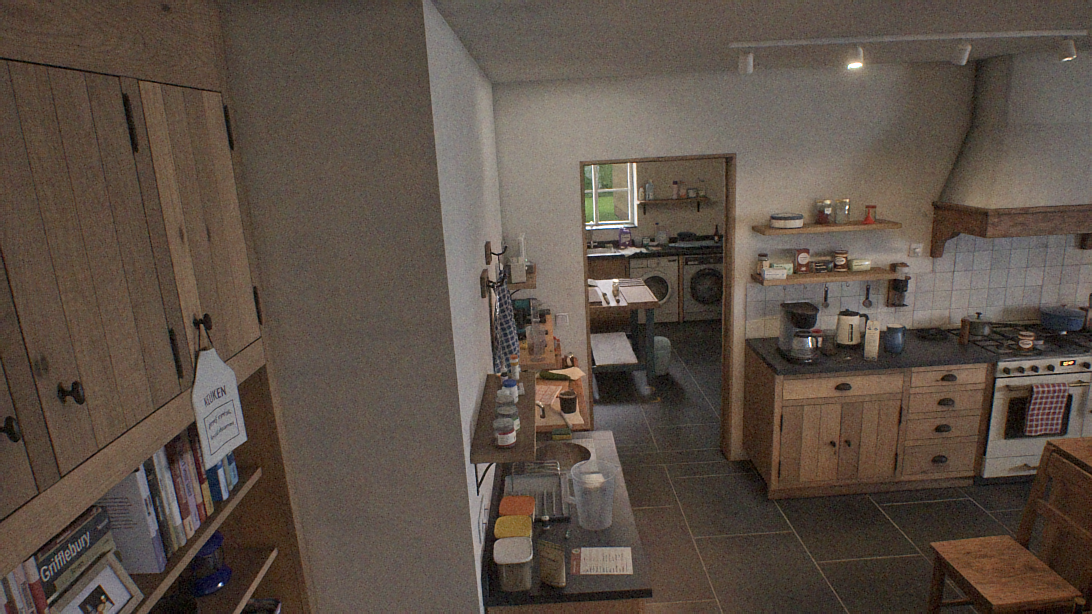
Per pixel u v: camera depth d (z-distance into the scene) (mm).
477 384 2283
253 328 1651
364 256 1704
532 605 2086
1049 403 3768
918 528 3675
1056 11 2256
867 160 4087
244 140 1626
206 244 1439
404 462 1855
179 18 1365
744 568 3437
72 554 1138
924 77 3963
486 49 2576
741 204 4149
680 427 5174
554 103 3980
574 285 4268
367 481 1868
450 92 1985
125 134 1166
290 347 1764
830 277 4030
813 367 3774
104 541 1226
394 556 1932
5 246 883
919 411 3884
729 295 4333
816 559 3470
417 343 1766
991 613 2434
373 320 1748
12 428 840
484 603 2071
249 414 1751
